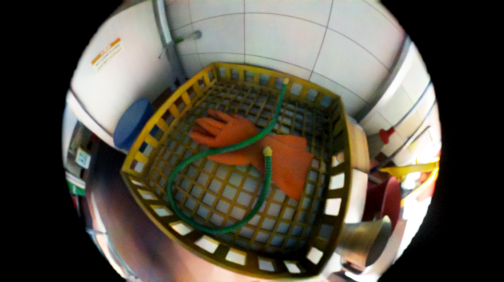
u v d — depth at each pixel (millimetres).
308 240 155
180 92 275
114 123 277
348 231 114
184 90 286
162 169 231
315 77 353
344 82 294
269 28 257
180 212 175
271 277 68
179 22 262
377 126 312
